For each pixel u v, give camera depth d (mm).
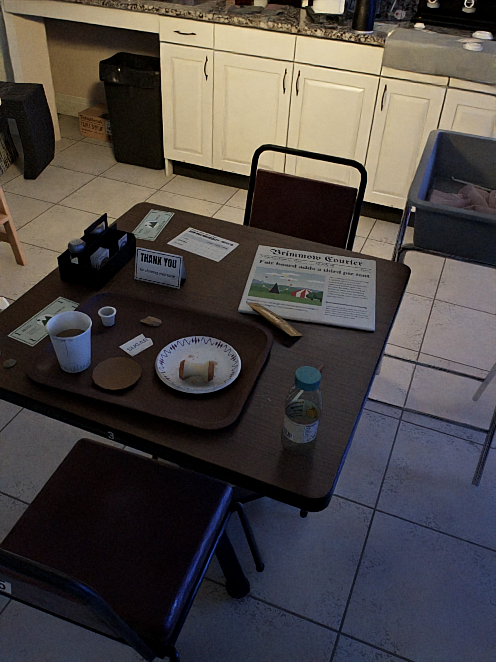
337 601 1572
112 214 3152
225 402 1073
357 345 1222
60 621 1495
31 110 3246
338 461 986
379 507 1809
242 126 3157
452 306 2647
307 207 1789
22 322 1228
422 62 2630
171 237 1523
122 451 1345
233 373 1117
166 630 1049
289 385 1121
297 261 1447
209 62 3025
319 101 2930
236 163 3294
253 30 2854
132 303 1279
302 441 967
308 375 912
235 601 1559
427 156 1575
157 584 1104
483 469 1859
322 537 1719
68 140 3906
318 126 3003
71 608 817
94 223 1322
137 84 3289
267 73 2953
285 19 2848
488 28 2826
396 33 2732
